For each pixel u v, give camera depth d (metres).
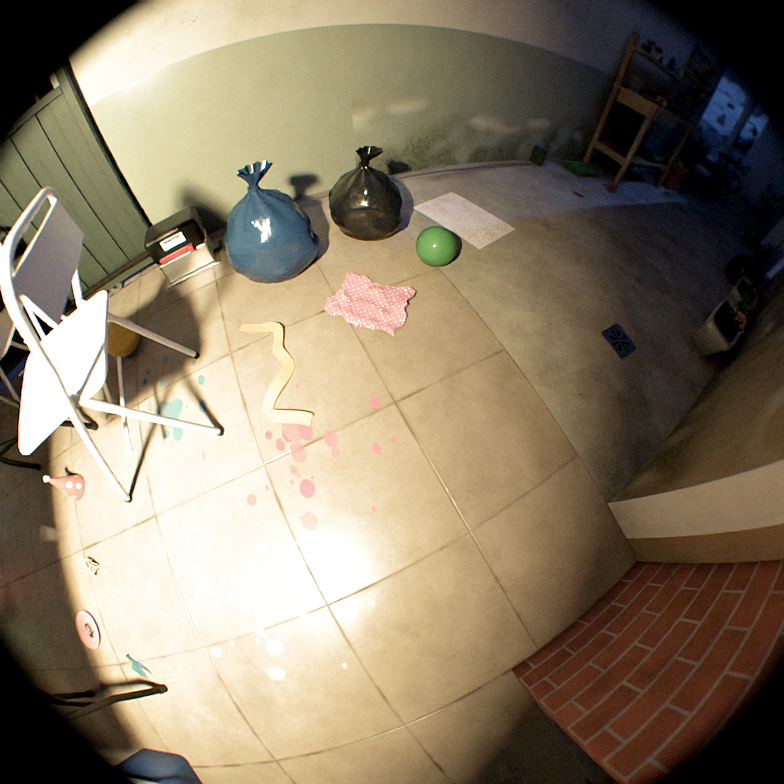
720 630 0.252
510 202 1.460
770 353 0.575
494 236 1.298
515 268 1.206
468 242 1.264
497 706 0.543
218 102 0.757
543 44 0.910
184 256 1.060
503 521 0.784
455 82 1.094
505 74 1.095
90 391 0.423
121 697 0.327
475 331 1.049
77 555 0.621
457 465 0.851
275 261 0.983
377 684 0.580
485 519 0.787
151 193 0.920
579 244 1.338
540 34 0.843
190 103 0.692
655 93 1.260
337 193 1.053
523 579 0.713
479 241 1.272
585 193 1.645
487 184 1.540
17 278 0.194
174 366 0.956
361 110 1.098
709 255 1.572
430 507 0.799
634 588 0.598
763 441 0.343
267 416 0.890
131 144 0.677
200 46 0.498
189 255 1.072
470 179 1.554
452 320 1.065
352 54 0.809
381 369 0.972
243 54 0.620
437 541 0.760
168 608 0.614
